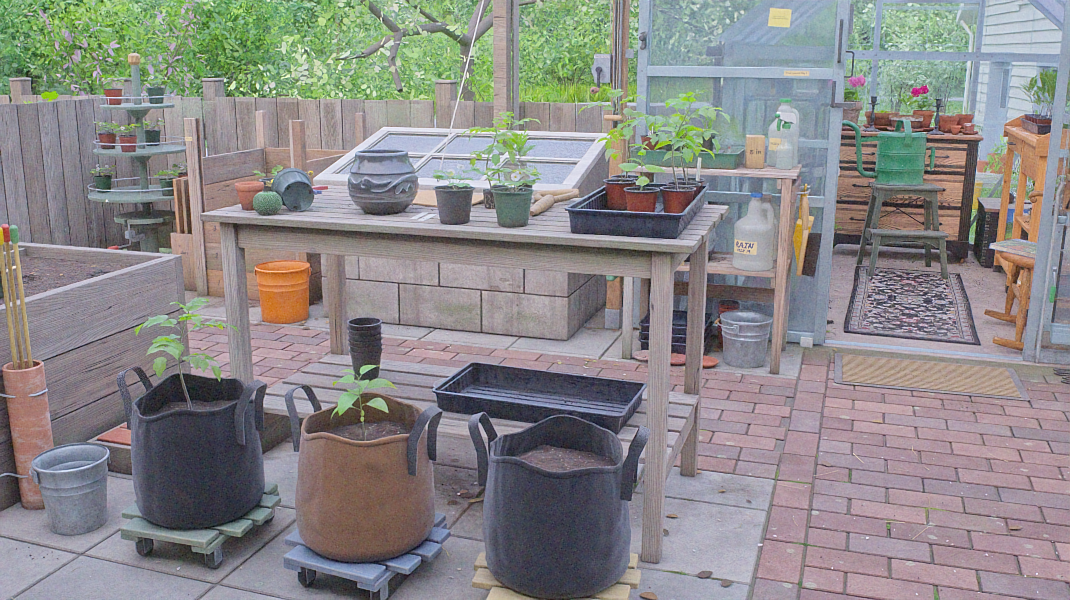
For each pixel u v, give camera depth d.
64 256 3.387
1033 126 4.982
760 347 3.866
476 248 2.359
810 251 3.686
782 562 2.394
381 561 2.189
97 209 5.713
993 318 4.627
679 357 3.986
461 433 2.522
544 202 2.594
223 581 2.291
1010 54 5.922
